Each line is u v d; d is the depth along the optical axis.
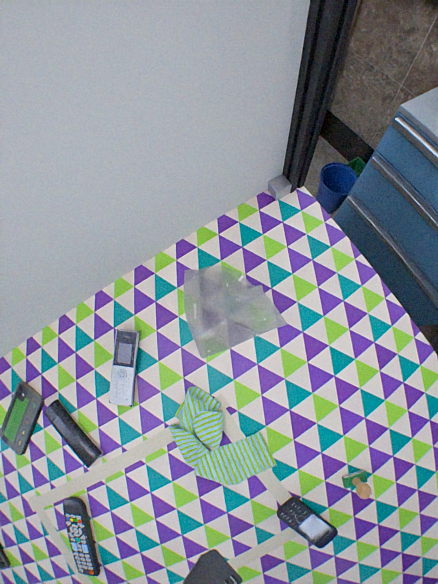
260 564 0.296
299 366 0.441
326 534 0.312
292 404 0.416
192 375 0.432
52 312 0.430
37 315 0.403
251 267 0.509
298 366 0.441
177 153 0.325
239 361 0.443
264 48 0.257
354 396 0.419
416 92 0.859
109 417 0.396
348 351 0.450
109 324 0.461
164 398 0.415
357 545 0.306
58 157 0.218
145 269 0.504
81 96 0.187
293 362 0.443
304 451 0.383
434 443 0.376
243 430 0.398
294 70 0.312
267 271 0.506
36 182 0.221
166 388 0.422
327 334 0.462
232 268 0.507
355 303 0.483
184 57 0.216
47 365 0.424
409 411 0.404
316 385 0.428
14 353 0.426
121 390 0.399
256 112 0.346
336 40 0.258
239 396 0.420
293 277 0.502
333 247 0.526
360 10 0.804
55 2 0.115
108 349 0.443
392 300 0.485
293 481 0.362
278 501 0.348
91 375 0.423
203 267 0.507
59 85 0.166
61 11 0.122
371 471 0.364
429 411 0.401
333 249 0.524
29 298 0.352
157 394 0.417
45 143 0.197
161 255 0.516
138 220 0.389
